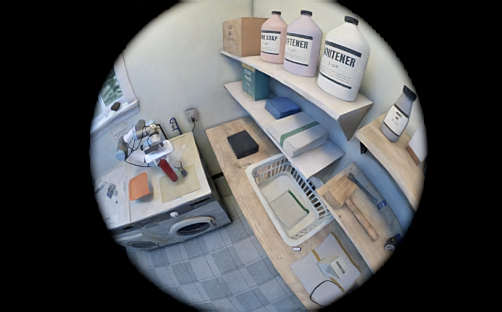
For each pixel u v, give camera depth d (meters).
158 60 0.672
